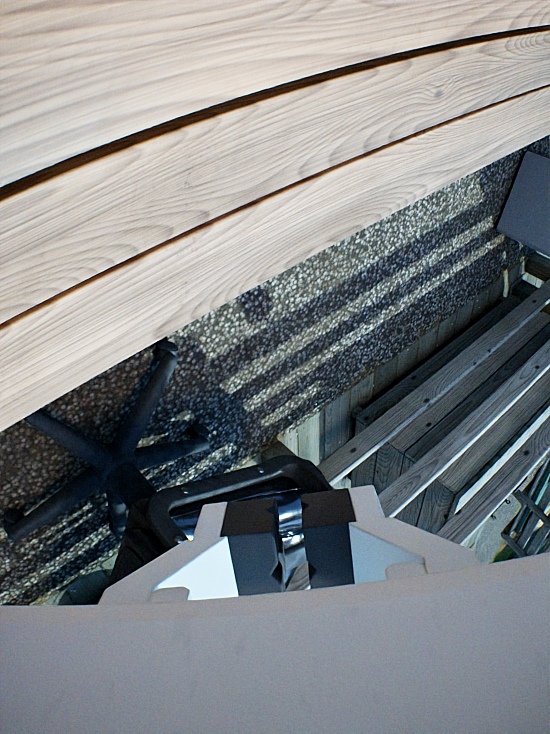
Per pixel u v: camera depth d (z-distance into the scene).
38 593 1.597
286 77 0.332
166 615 0.063
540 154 2.334
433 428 2.211
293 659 0.053
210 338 1.547
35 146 0.255
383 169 0.946
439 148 1.023
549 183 2.146
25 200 0.569
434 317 2.410
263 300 1.613
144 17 0.254
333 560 0.100
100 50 0.249
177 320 0.814
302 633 0.057
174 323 0.813
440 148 1.026
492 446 2.130
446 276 2.293
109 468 1.358
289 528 1.188
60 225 0.614
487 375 2.399
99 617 0.063
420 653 0.051
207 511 0.109
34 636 0.060
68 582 1.669
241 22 0.291
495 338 2.431
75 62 0.244
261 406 1.879
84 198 0.617
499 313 2.688
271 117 0.732
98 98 0.263
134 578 0.086
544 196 2.172
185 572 0.089
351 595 0.063
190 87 0.294
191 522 0.978
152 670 0.053
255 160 0.754
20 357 0.665
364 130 0.864
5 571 1.454
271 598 0.065
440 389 2.235
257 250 0.849
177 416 1.621
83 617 0.064
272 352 1.767
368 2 0.339
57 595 1.662
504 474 1.929
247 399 1.806
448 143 1.035
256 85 0.322
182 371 1.540
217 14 0.278
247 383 1.763
